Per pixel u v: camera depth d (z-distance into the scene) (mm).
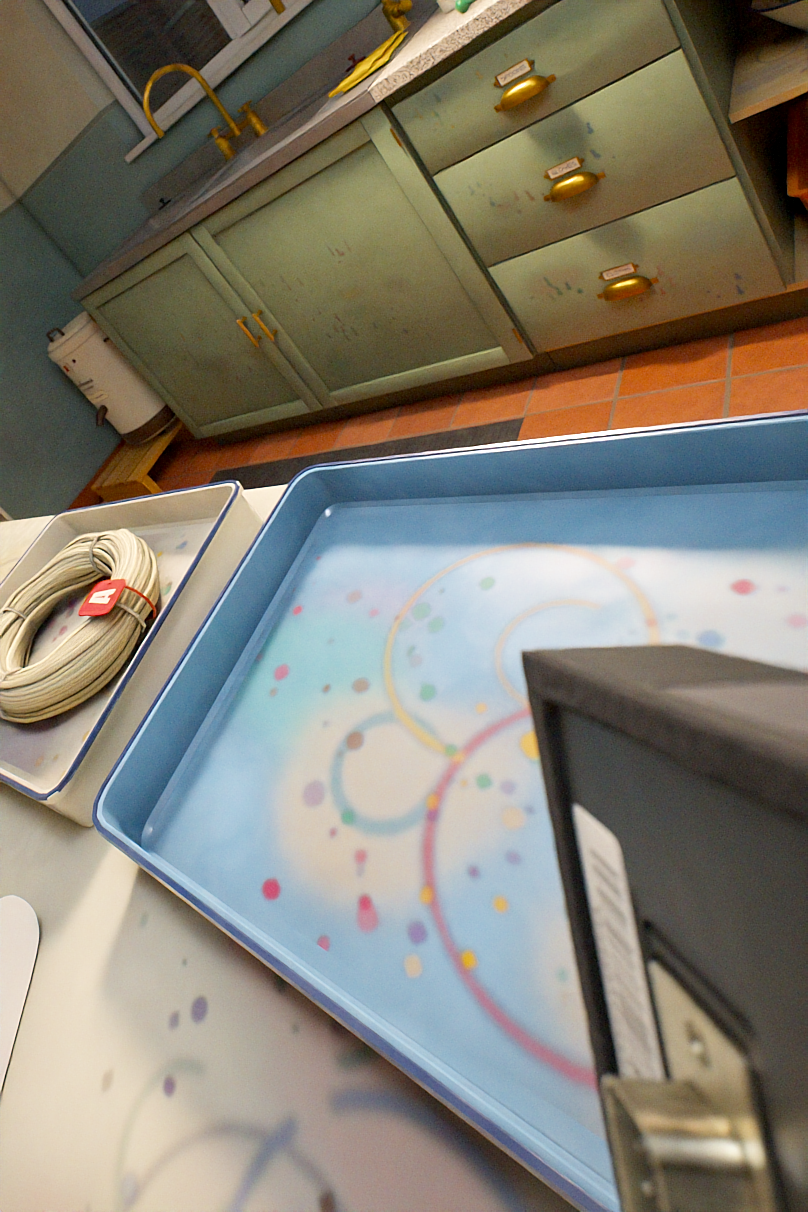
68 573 613
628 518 309
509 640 301
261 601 426
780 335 1351
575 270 1454
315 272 1835
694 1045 54
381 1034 192
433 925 236
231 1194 220
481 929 226
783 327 1361
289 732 344
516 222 1450
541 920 217
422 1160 196
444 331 1747
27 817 438
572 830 73
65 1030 304
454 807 262
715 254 1293
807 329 1320
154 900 325
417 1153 198
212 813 337
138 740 362
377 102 1412
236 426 2516
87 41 2560
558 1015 198
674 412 1380
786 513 264
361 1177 202
